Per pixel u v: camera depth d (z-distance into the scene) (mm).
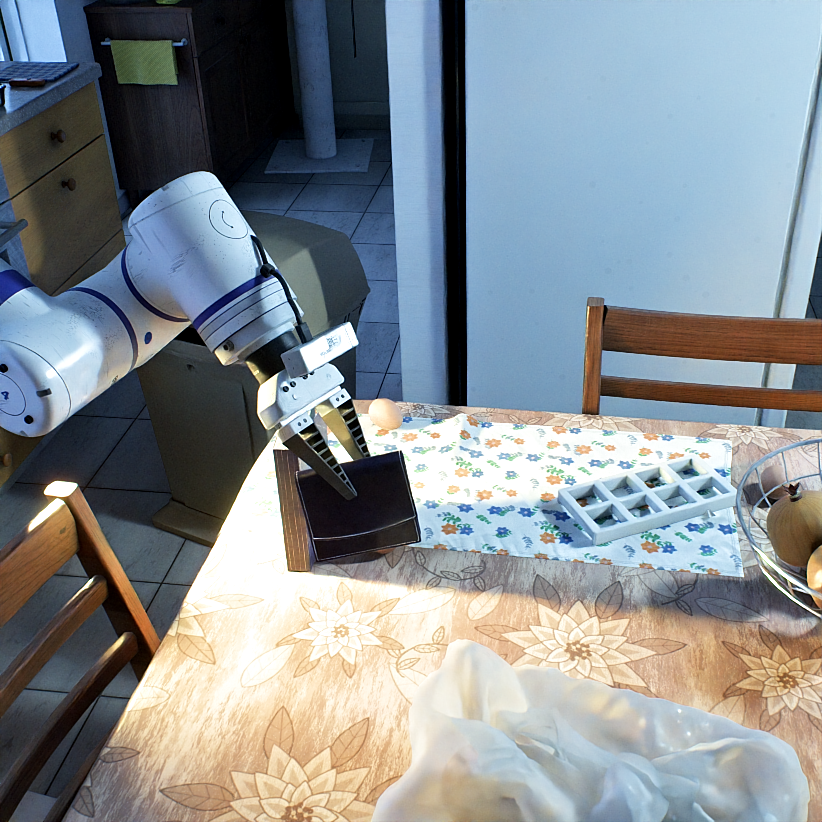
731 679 1073
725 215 1930
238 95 4636
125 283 1008
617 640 1125
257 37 4870
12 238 2526
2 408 938
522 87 1865
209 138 4302
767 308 2014
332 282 2296
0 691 1111
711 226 1945
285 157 5075
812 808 940
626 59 1813
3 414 941
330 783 976
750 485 1362
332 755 1004
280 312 975
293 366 947
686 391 1613
